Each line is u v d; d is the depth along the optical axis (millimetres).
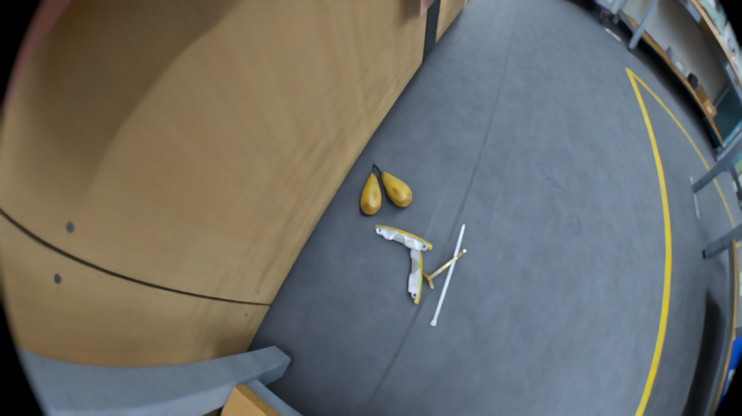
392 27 370
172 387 109
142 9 62
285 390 337
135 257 123
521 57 664
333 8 224
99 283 87
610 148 510
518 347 348
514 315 372
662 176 462
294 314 393
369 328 382
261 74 188
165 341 167
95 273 83
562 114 557
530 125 539
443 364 350
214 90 151
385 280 413
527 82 609
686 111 684
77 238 66
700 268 289
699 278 276
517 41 710
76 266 64
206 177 179
